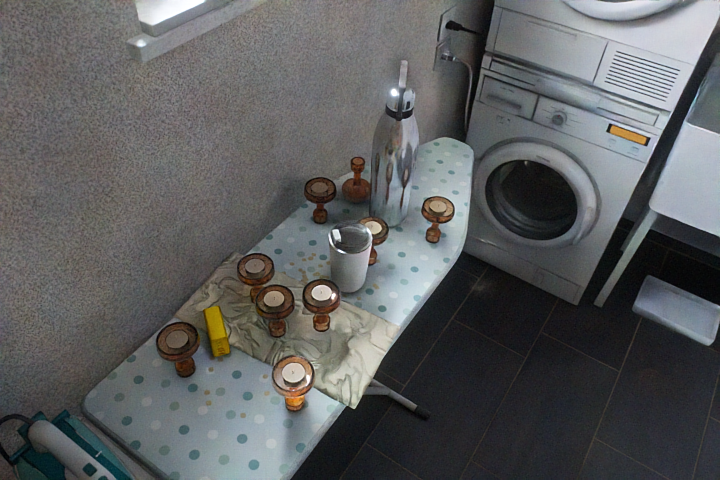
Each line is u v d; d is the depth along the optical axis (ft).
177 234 3.656
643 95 5.579
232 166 3.837
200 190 3.663
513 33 5.933
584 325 7.430
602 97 5.820
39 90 2.468
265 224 4.507
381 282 3.992
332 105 4.597
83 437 3.094
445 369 6.880
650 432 6.420
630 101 5.727
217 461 3.065
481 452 6.175
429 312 7.470
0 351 2.878
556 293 7.634
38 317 2.991
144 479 3.034
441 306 7.548
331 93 4.506
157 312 3.823
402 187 4.073
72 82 2.584
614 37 5.418
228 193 3.927
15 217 2.631
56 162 2.690
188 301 3.795
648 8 4.982
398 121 3.741
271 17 3.531
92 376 3.545
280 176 4.394
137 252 3.415
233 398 3.327
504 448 6.217
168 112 3.150
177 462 3.052
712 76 6.500
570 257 7.182
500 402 6.603
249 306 3.790
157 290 3.725
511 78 6.246
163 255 3.627
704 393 6.798
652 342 7.286
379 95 5.224
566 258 7.226
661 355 7.153
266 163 4.160
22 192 2.607
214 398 3.322
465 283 7.845
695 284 8.013
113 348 3.601
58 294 3.039
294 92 4.077
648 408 6.629
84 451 2.668
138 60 2.836
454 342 7.158
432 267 4.111
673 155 5.858
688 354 7.180
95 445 2.902
